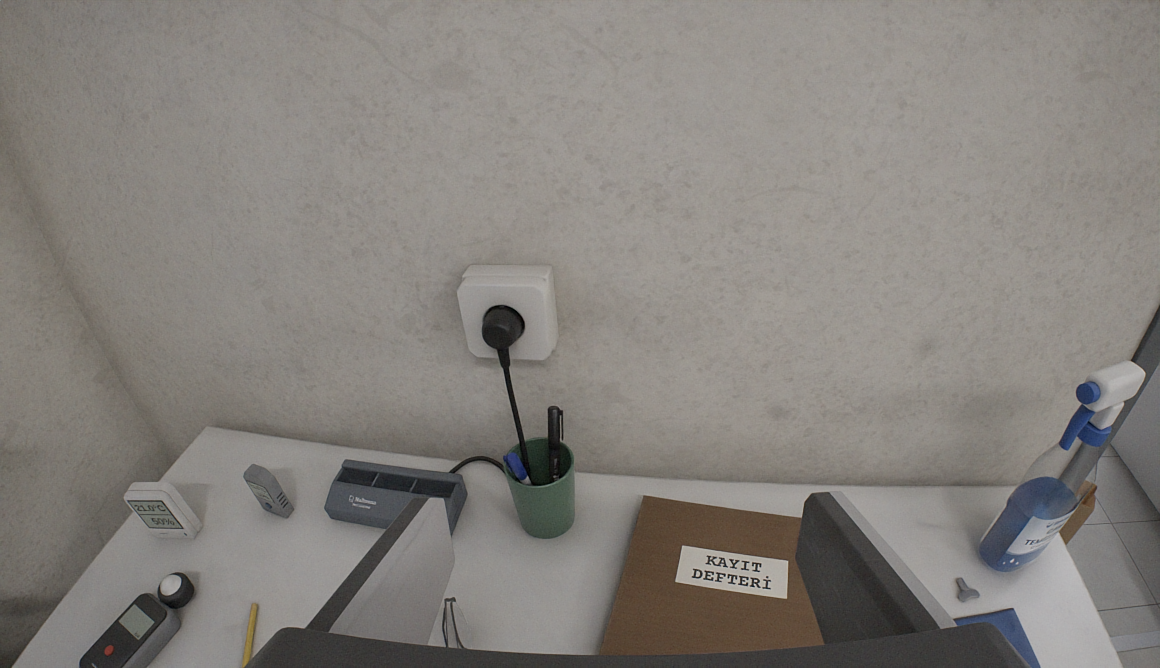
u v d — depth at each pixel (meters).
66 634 0.441
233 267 0.575
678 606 0.470
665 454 0.626
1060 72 0.313
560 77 0.404
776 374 0.535
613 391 0.584
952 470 0.569
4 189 0.533
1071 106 0.325
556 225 0.482
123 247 0.589
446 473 0.603
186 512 0.559
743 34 0.360
